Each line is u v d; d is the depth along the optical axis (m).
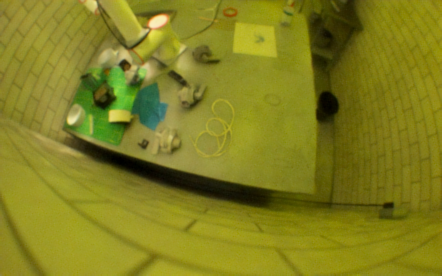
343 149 1.467
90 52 0.939
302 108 0.768
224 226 0.253
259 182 0.669
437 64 0.319
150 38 0.667
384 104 0.903
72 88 0.853
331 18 1.812
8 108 0.327
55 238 0.050
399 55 0.681
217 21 0.969
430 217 0.194
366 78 1.149
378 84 0.976
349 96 1.449
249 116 0.759
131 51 0.651
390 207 0.401
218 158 0.704
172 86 0.819
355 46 1.301
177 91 0.809
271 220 0.396
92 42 0.925
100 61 0.838
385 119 0.885
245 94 0.794
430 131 0.427
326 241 0.200
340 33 1.603
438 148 0.350
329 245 0.177
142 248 0.101
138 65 0.878
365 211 0.927
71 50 0.747
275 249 0.165
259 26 0.952
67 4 0.546
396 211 0.369
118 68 0.879
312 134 0.726
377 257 0.099
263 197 1.531
